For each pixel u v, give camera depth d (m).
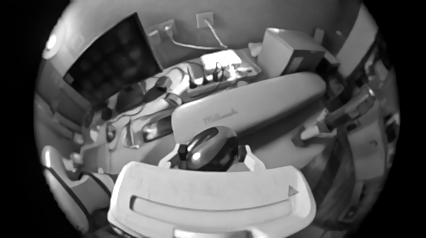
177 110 0.327
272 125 0.399
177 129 0.298
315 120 0.397
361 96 0.084
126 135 0.393
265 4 0.380
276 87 0.353
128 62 0.315
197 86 0.440
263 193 0.074
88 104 0.472
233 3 0.366
